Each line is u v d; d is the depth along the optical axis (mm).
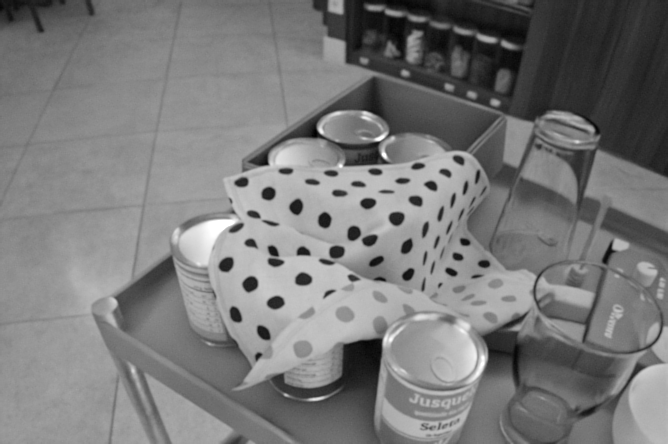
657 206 2173
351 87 599
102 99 2611
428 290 549
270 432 439
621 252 550
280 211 487
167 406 1549
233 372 497
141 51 2961
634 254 550
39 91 2686
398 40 2906
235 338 445
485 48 2754
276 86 2681
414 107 620
